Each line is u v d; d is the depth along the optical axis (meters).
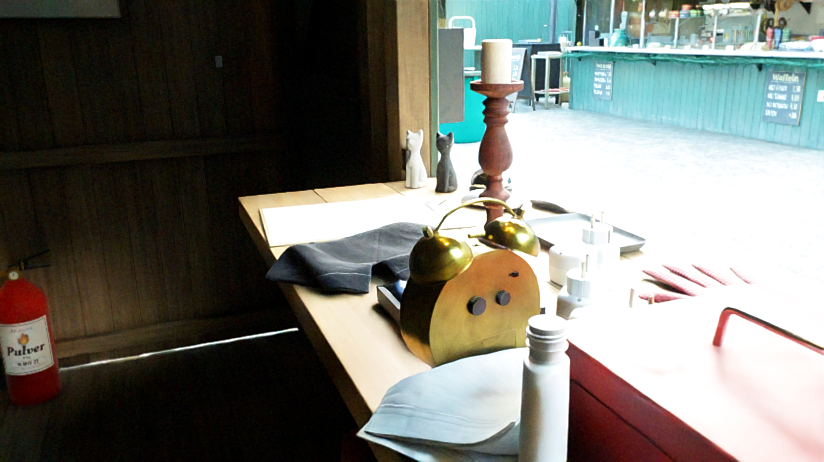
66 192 2.417
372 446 0.572
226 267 2.688
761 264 0.886
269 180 2.662
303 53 2.326
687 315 0.515
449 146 1.287
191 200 2.576
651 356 0.453
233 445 2.075
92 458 2.031
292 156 2.612
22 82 2.287
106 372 2.542
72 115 2.364
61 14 2.126
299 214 1.156
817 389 0.410
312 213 1.161
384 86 1.553
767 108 7.018
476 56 7.179
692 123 8.016
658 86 8.470
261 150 2.586
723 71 7.510
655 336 0.482
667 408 0.392
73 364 2.573
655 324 0.501
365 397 0.585
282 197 1.295
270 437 2.111
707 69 7.716
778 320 0.504
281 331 2.852
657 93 8.500
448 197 1.270
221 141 2.525
